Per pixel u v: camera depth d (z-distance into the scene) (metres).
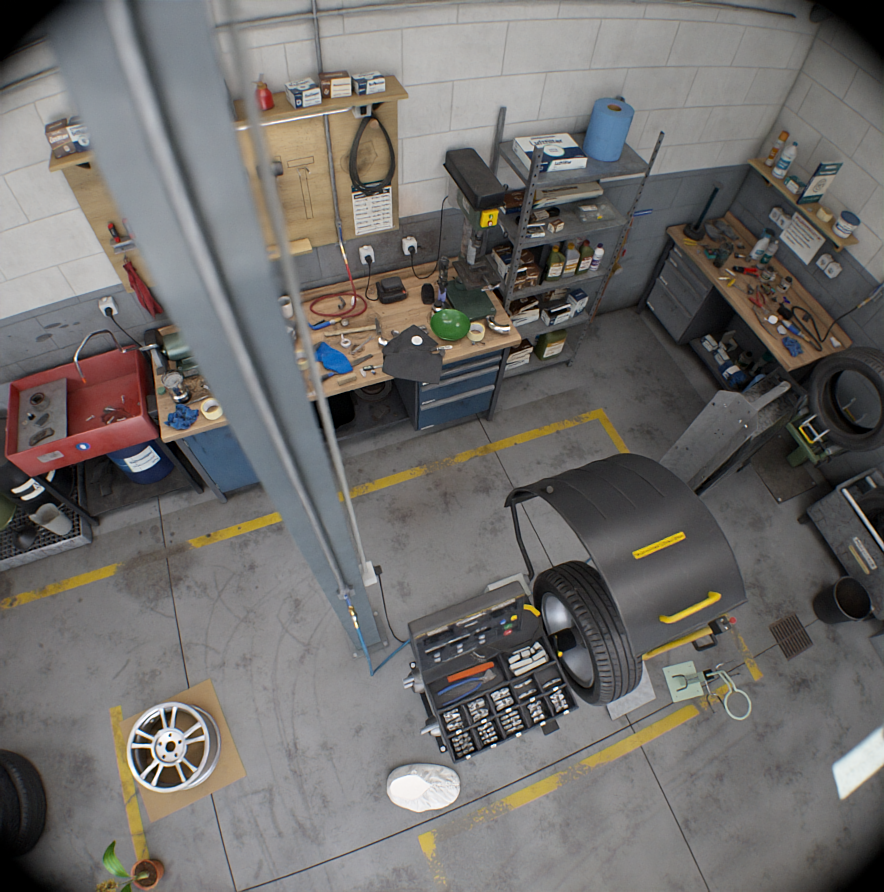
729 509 3.480
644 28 2.307
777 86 2.864
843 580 3.025
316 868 2.355
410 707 2.771
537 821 2.519
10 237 2.023
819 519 3.267
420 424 3.397
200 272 0.591
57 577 2.979
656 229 3.663
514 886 2.362
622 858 2.439
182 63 0.404
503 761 2.659
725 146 3.180
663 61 2.502
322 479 1.113
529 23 2.128
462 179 2.418
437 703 2.037
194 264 0.579
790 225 3.300
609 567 1.623
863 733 2.762
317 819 2.469
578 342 3.782
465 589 3.112
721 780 2.638
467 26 2.056
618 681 2.012
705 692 2.876
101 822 2.357
